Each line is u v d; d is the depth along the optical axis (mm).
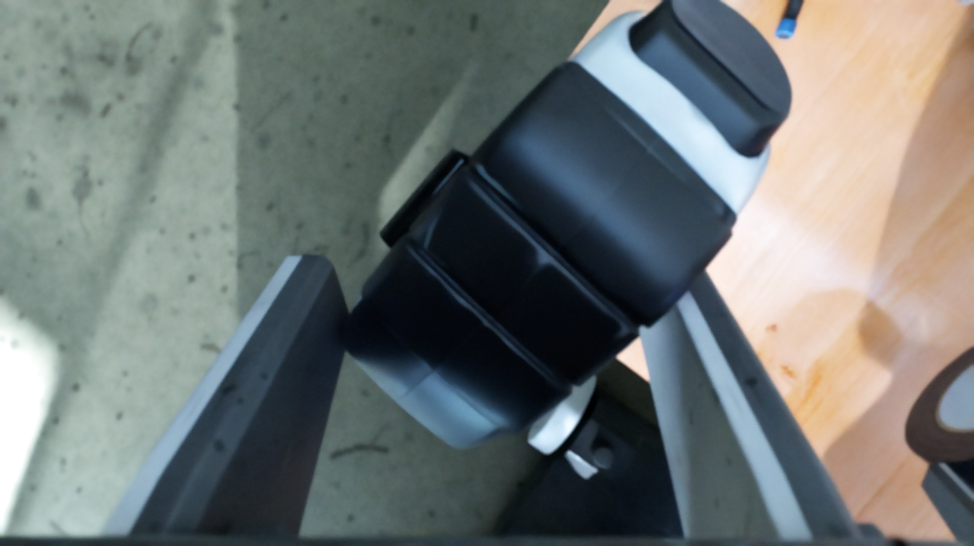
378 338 86
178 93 1332
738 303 450
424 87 1249
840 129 439
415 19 1251
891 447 435
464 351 79
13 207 1396
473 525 1239
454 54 1240
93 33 1363
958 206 428
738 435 60
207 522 59
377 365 90
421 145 1251
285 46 1294
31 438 1393
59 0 1375
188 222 1331
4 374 1403
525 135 70
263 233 1304
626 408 1099
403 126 1257
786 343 445
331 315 99
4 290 1401
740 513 59
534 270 72
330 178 1281
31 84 1387
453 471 1245
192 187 1329
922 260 431
